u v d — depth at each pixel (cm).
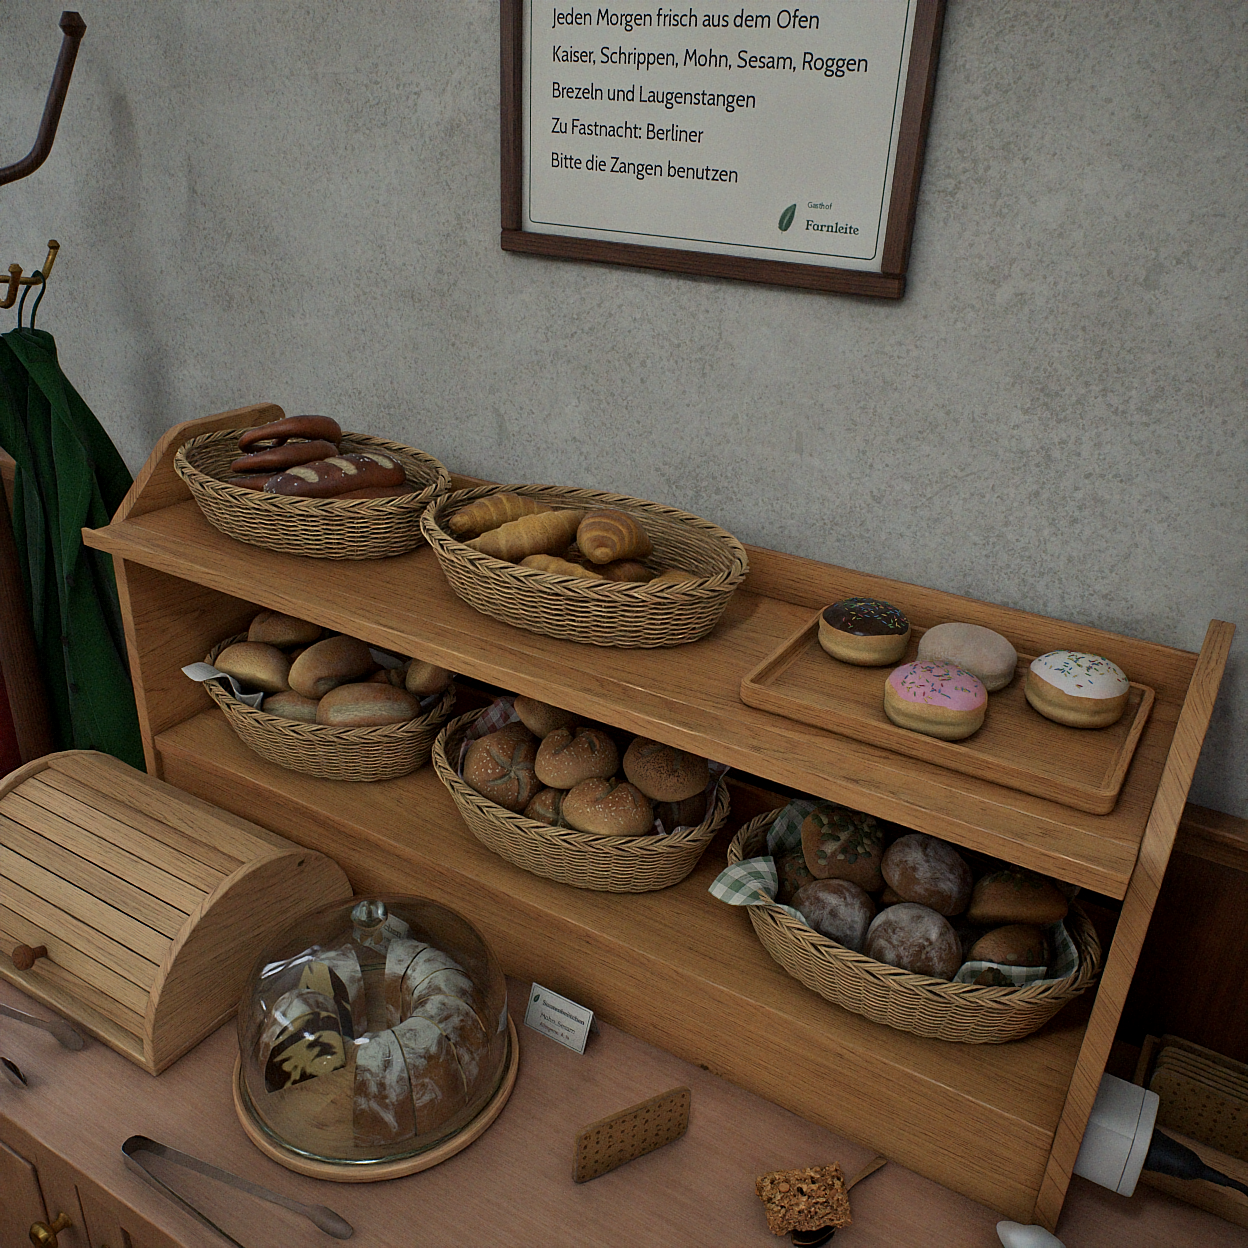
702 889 121.3
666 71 111.2
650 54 111.5
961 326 105.8
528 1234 97.1
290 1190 99.9
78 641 160.8
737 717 96.4
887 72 100.8
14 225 173.0
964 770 89.2
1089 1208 101.8
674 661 105.4
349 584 118.3
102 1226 108.4
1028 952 101.7
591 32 113.8
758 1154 105.5
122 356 170.7
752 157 109.8
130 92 150.6
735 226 113.1
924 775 89.3
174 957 108.5
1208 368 96.5
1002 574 112.1
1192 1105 107.0
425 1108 102.7
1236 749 106.3
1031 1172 97.4
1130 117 93.0
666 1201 100.6
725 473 124.2
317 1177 100.4
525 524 110.9
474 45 121.8
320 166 138.4
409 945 114.7
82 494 154.0
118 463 158.4
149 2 143.4
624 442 129.6
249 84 139.6
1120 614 107.5
